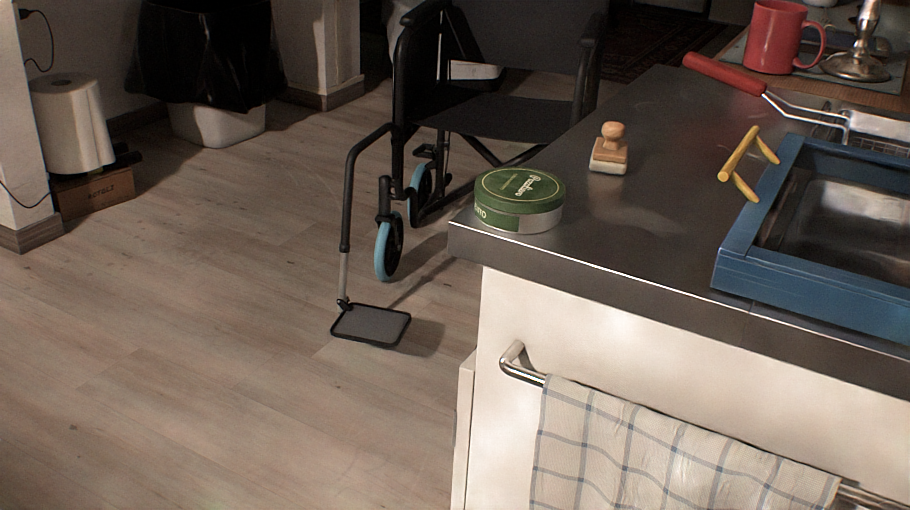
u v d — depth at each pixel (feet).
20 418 5.671
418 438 5.718
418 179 8.122
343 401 6.024
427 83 7.416
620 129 2.879
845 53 4.183
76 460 5.352
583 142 3.169
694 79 3.983
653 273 2.314
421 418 5.903
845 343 2.062
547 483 2.560
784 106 3.693
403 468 5.456
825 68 4.167
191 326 6.750
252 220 8.434
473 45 7.495
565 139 3.188
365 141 6.196
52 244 7.810
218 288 7.276
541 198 2.460
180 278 7.390
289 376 6.246
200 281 7.363
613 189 2.800
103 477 5.236
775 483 2.136
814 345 2.106
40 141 7.979
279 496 5.183
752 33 4.098
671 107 3.592
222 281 7.381
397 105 6.527
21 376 6.071
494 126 6.869
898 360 2.010
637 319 2.342
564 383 2.390
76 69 9.465
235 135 10.074
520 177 2.587
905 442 2.089
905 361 2.003
